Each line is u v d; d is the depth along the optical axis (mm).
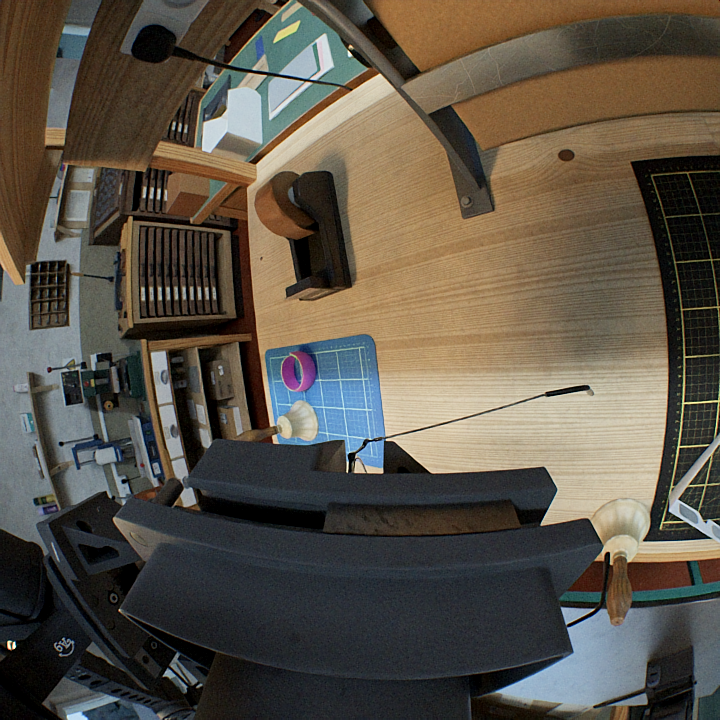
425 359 409
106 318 1922
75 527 89
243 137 557
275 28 536
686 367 194
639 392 235
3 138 95
